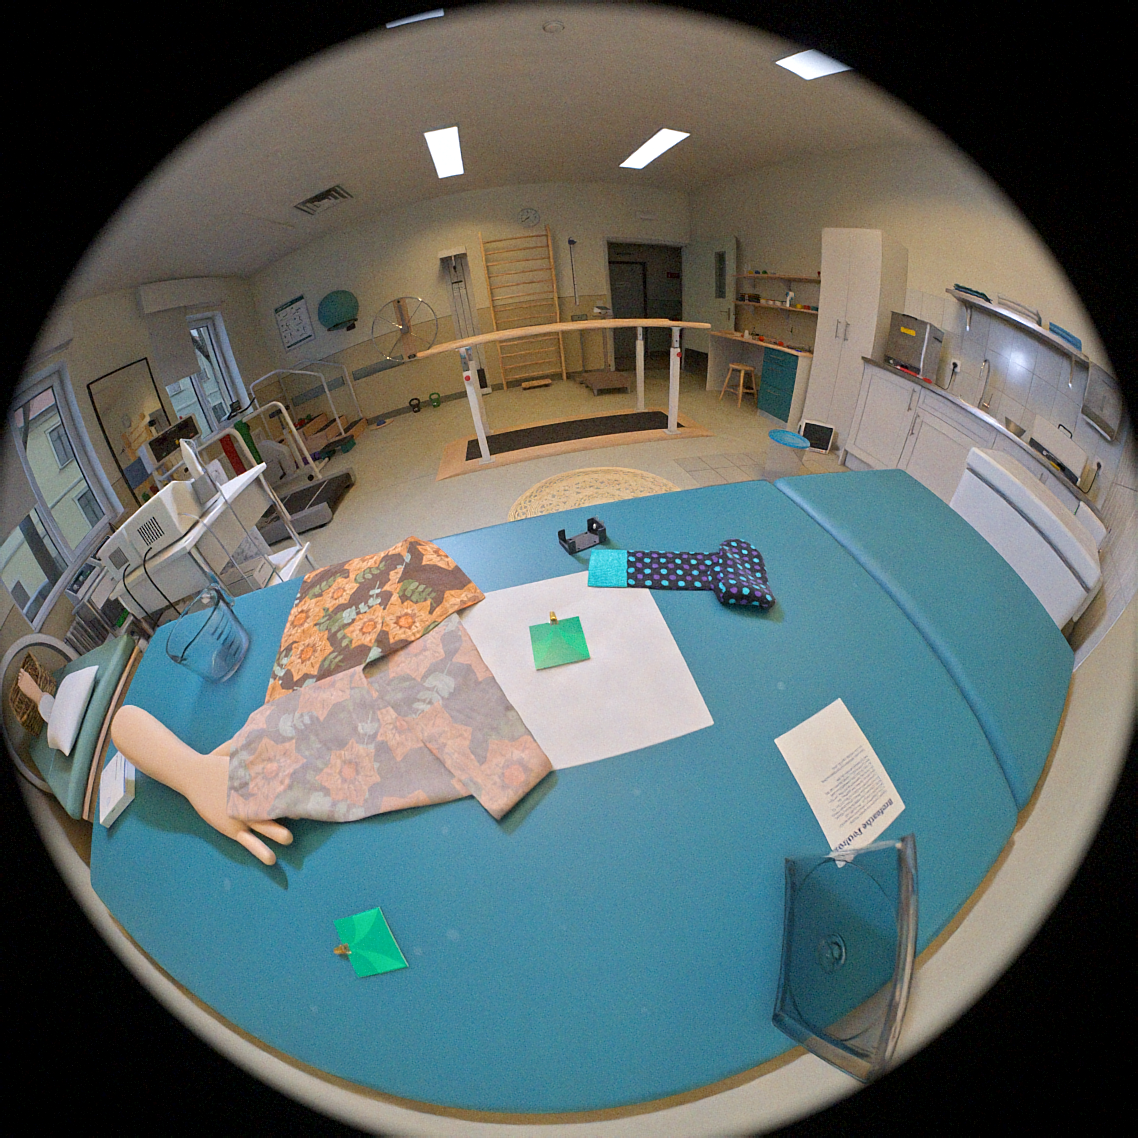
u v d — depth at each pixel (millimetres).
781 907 131
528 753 235
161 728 189
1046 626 176
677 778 220
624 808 209
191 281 986
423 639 334
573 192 2420
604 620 336
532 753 235
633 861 179
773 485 508
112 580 738
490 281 3188
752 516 441
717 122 749
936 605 280
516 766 228
